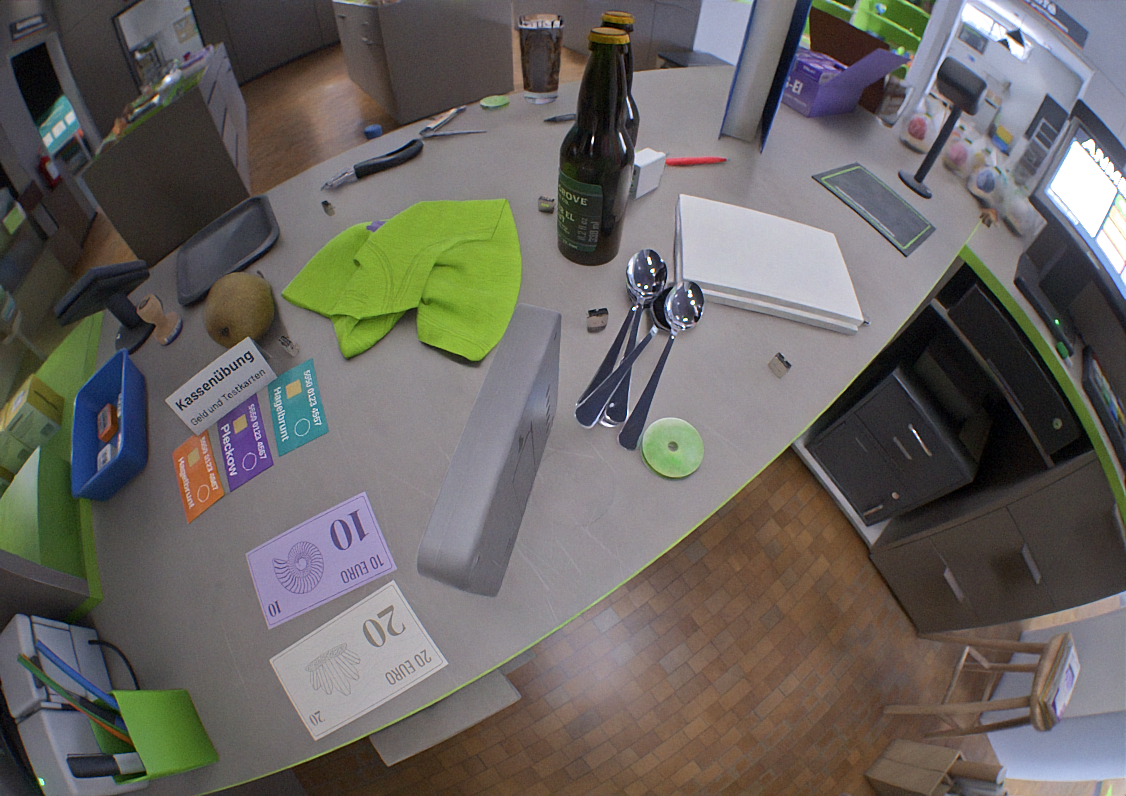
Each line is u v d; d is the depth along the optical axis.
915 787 0.584
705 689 1.017
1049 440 0.487
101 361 0.352
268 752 0.197
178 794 0.147
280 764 0.194
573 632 1.097
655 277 0.393
